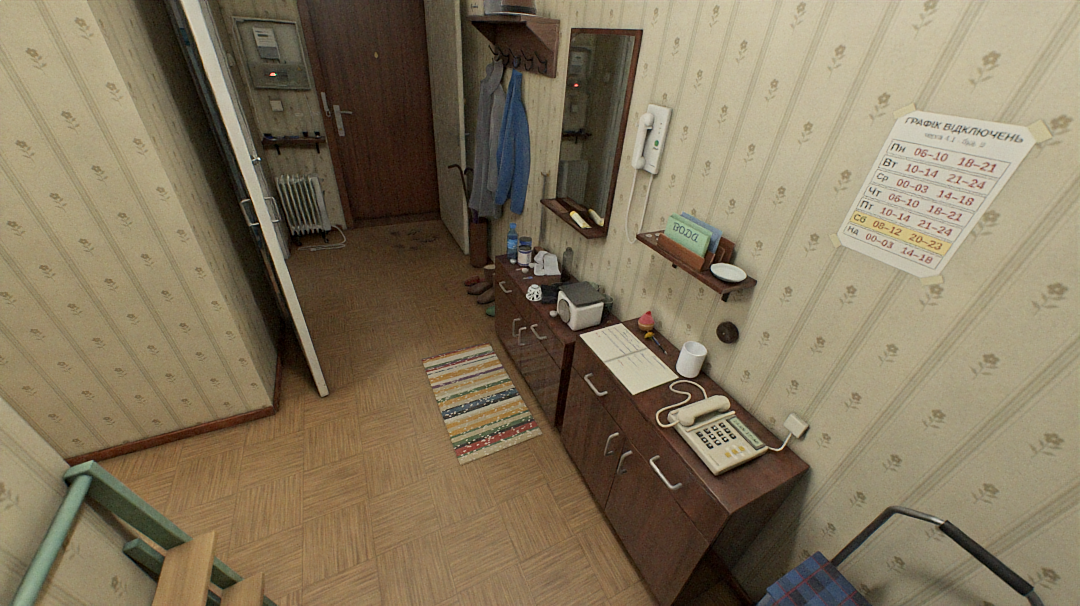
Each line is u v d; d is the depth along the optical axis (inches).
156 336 62.91
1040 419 27.95
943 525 30.87
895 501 37.32
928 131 30.28
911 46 30.26
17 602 21.37
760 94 41.44
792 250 41.56
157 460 69.65
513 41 88.55
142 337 62.11
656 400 50.74
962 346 30.93
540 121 85.84
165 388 67.77
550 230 91.60
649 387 52.41
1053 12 24.21
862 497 39.97
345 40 129.45
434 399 85.73
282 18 114.66
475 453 75.14
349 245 142.59
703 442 44.15
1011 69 26.10
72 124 46.94
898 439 36.11
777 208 42.14
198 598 30.94
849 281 37.25
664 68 52.27
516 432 79.82
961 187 29.24
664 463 47.07
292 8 114.49
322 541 60.70
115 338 60.54
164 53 61.54
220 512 63.15
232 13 109.71
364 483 68.87
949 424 32.58
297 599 54.40
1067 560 28.08
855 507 40.79
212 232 65.82
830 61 35.22
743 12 41.39
